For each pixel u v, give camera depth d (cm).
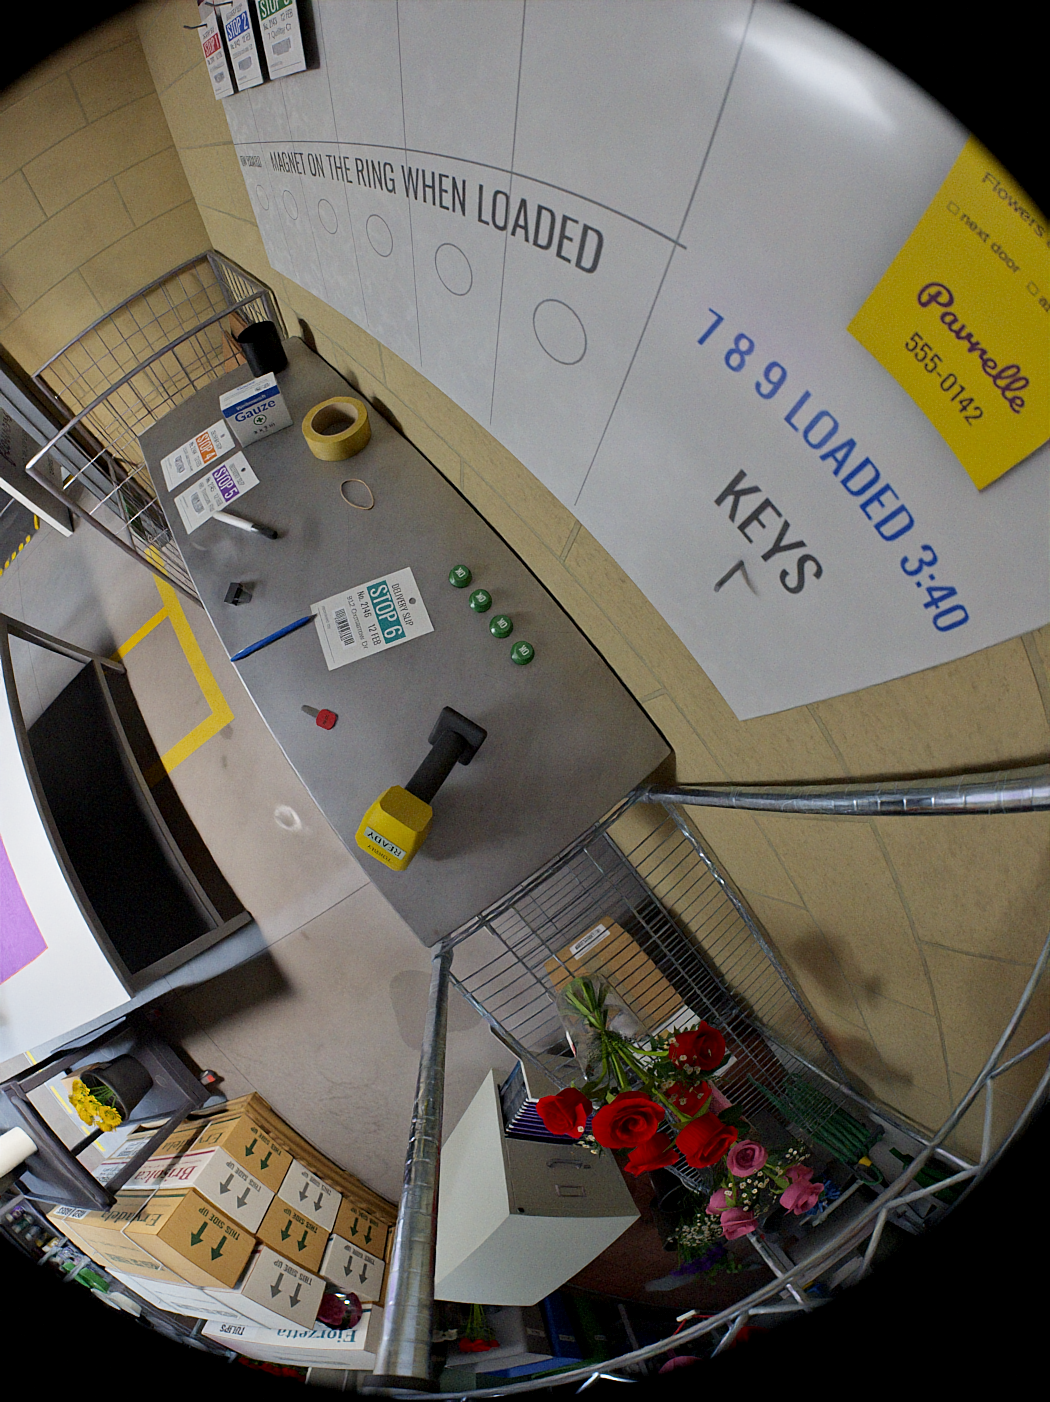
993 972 11.1
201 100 21.2
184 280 81.6
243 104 18.8
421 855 51.6
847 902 32.5
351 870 132.9
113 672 140.6
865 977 32.5
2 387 57.9
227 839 133.9
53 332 62.8
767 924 55.9
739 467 20.8
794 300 11.0
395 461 65.3
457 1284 33.0
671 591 34.5
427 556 61.2
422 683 56.8
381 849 46.0
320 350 71.7
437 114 13.6
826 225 6.9
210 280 87.7
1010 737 10.9
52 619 153.5
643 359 21.2
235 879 130.4
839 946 36.8
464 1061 114.8
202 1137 76.9
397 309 38.2
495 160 15.4
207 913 106.4
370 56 9.6
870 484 13.7
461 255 25.3
